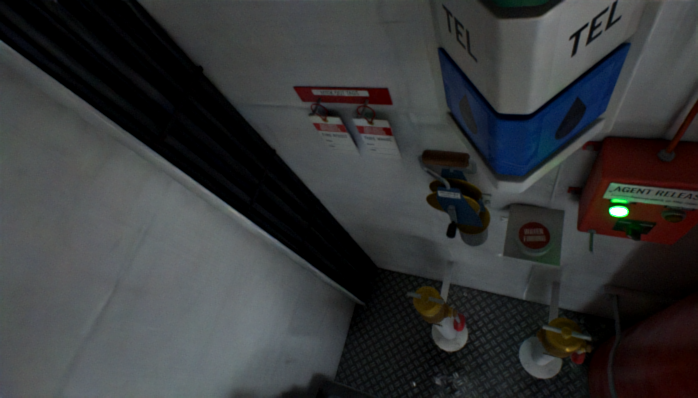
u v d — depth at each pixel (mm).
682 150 546
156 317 813
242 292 1064
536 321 1582
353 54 595
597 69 310
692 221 596
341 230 1456
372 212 1215
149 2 626
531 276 1322
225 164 879
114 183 694
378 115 724
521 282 1422
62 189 617
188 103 775
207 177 841
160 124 765
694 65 445
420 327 1715
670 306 871
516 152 348
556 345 964
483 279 1539
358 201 1164
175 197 820
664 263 930
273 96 772
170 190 806
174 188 815
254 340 1143
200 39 675
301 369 1436
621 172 559
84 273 665
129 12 627
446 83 405
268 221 1091
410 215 1141
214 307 970
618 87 354
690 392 657
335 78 662
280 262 1219
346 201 1195
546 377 1475
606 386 1146
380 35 544
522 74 265
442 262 1493
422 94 632
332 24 552
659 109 517
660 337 795
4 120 539
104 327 711
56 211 613
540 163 393
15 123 551
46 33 544
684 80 466
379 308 1810
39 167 585
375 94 662
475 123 376
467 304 1696
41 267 604
